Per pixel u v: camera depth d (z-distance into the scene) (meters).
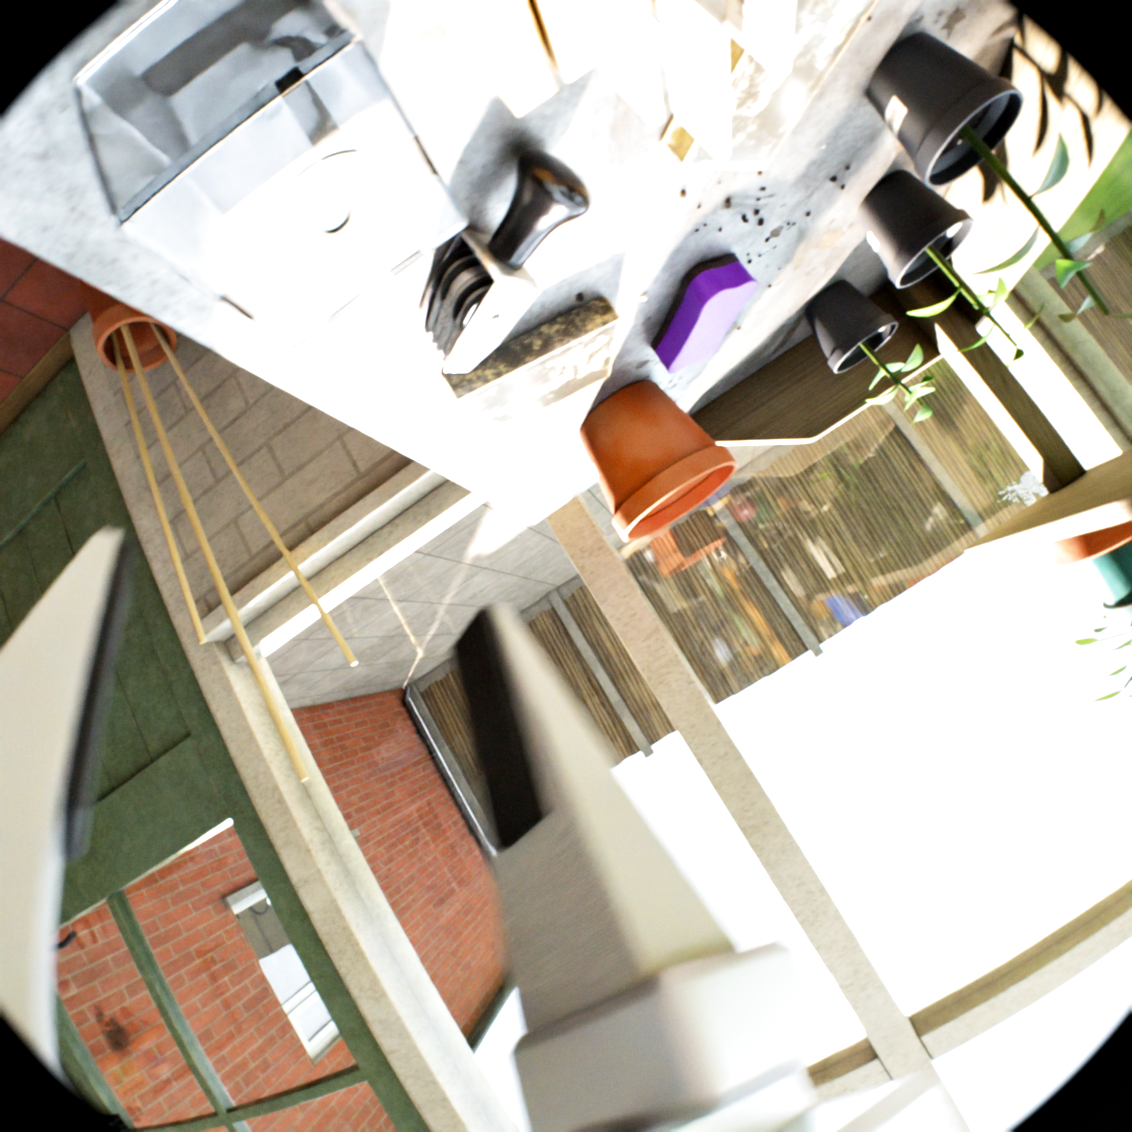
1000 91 0.304
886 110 0.357
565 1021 0.062
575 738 0.077
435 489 0.920
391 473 0.912
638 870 0.065
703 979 0.053
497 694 0.082
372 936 0.889
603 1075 0.055
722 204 0.405
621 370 0.552
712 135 0.190
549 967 0.066
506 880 0.076
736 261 0.469
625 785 0.075
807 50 0.278
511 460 0.595
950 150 0.377
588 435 0.602
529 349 0.414
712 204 0.399
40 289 1.015
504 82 0.208
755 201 0.421
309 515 0.940
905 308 0.708
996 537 0.611
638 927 0.059
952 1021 0.687
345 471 0.931
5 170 0.162
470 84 0.236
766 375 0.747
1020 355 0.462
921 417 0.638
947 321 0.666
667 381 0.631
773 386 0.744
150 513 1.021
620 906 0.060
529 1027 0.066
